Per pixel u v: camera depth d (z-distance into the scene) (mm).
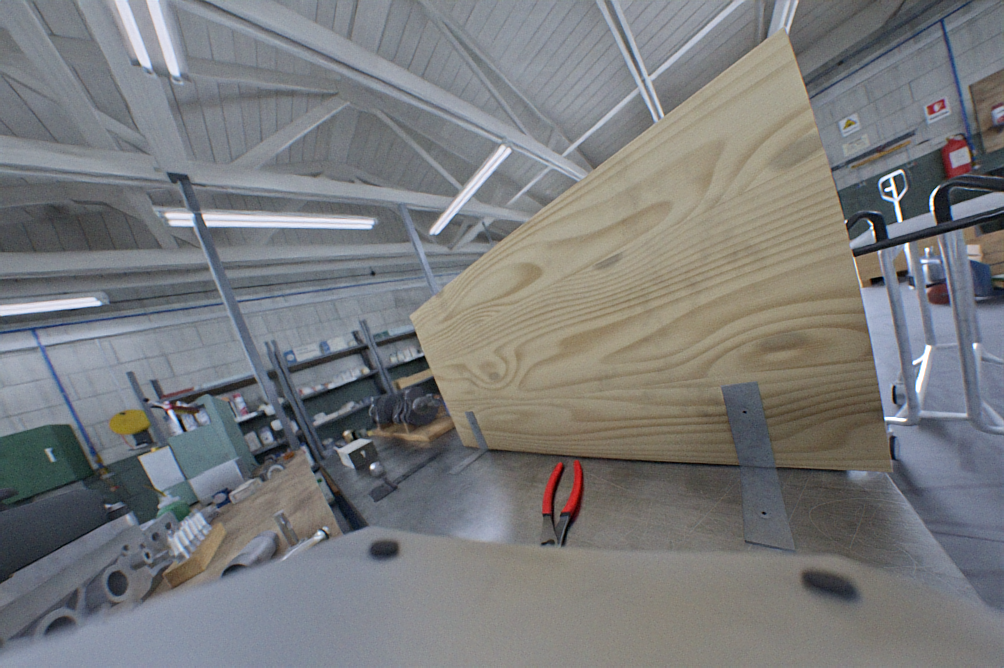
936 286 1705
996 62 2002
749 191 182
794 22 2474
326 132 2954
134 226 2241
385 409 1042
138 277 2189
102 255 1839
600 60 2725
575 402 369
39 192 1675
